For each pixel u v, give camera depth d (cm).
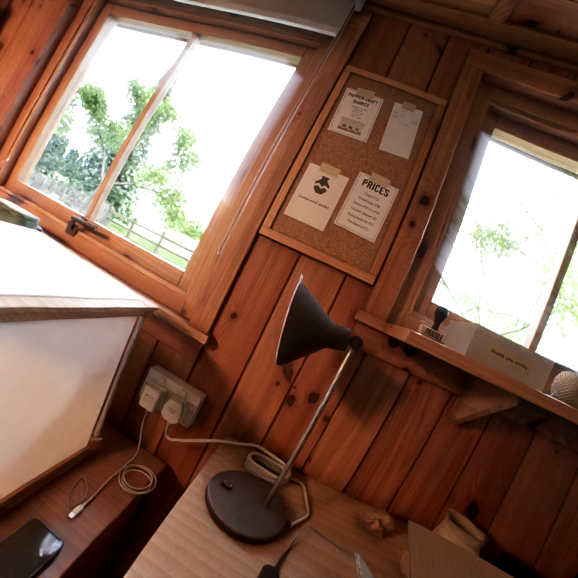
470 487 54.9
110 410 68.1
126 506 47.6
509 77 61.3
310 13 68.5
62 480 46.0
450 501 55.2
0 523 36.4
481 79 64.8
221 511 38.2
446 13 63.0
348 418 60.4
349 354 43.1
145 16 86.3
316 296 64.0
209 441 58.8
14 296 28.9
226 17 77.9
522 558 52.1
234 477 47.1
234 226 63.4
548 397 38.4
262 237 66.9
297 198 65.4
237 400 64.0
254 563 33.5
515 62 62.7
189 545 32.1
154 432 65.9
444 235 66.1
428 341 42.1
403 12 67.5
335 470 59.5
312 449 60.8
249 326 65.3
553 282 61.8
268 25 75.5
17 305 27.5
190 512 37.0
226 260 66.2
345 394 61.1
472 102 65.1
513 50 62.3
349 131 65.4
